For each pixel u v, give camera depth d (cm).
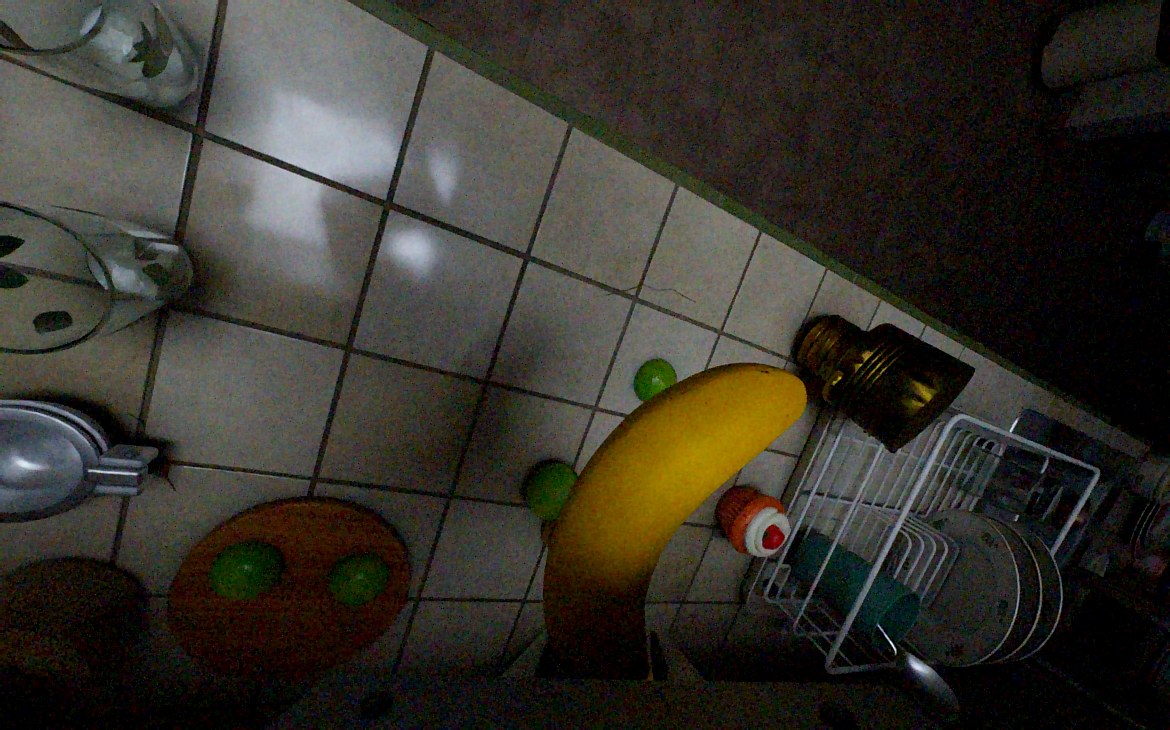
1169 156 214.9
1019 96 184.9
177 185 26.8
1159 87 168.2
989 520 60.1
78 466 27.4
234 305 29.5
